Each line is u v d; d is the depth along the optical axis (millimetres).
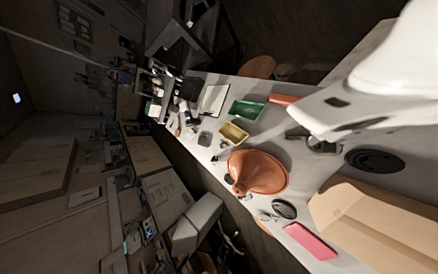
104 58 3217
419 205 218
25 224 1220
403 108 65
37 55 2518
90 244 1260
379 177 277
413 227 182
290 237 411
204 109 725
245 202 537
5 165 1479
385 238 200
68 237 1248
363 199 216
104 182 1964
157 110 1108
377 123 78
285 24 1020
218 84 641
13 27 2154
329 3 825
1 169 1424
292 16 982
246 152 456
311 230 369
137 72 1922
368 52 342
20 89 2541
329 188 312
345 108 84
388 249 198
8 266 976
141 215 1709
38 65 2615
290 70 1000
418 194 243
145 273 1128
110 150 2691
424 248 176
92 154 2413
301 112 108
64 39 2594
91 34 2780
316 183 358
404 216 187
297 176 393
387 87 68
